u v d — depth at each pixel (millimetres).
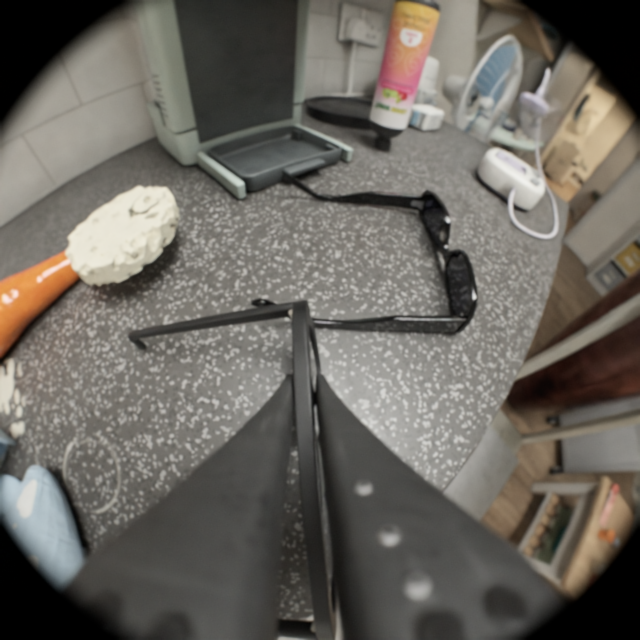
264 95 226
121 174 248
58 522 67
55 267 133
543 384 788
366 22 322
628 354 415
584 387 587
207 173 244
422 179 276
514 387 998
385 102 234
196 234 194
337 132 329
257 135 265
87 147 238
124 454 109
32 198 216
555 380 720
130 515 92
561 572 386
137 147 293
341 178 252
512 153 1420
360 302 174
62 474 92
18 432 95
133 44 172
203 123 210
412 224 224
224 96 199
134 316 152
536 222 281
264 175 215
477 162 355
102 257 119
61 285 142
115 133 257
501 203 285
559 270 1699
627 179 1094
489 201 280
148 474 107
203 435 123
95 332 142
